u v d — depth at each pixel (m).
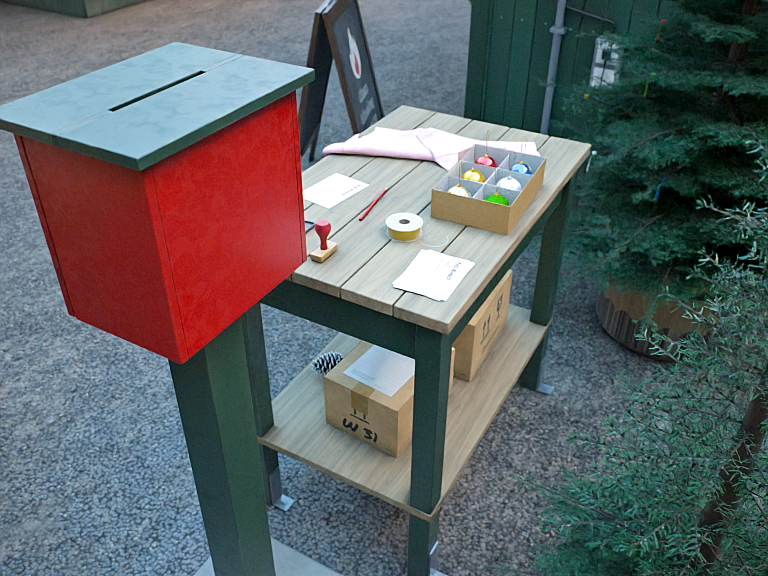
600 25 2.919
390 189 1.720
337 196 1.687
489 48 3.203
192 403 1.218
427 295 1.359
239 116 0.900
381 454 1.796
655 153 2.026
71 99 0.914
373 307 1.369
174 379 1.208
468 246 1.509
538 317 2.217
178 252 0.902
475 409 1.926
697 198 2.210
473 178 1.645
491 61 3.227
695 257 2.236
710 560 1.226
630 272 2.224
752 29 1.880
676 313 2.353
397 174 1.786
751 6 2.017
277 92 0.954
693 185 2.009
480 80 3.291
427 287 1.380
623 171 2.153
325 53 3.299
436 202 1.584
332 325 1.512
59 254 0.988
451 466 1.766
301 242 1.155
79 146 0.811
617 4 2.848
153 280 0.906
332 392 1.803
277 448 1.825
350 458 1.786
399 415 1.710
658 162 2.129
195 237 0.923
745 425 1.069
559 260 2.109
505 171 1.670
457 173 1.702
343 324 1.493
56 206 0.932
